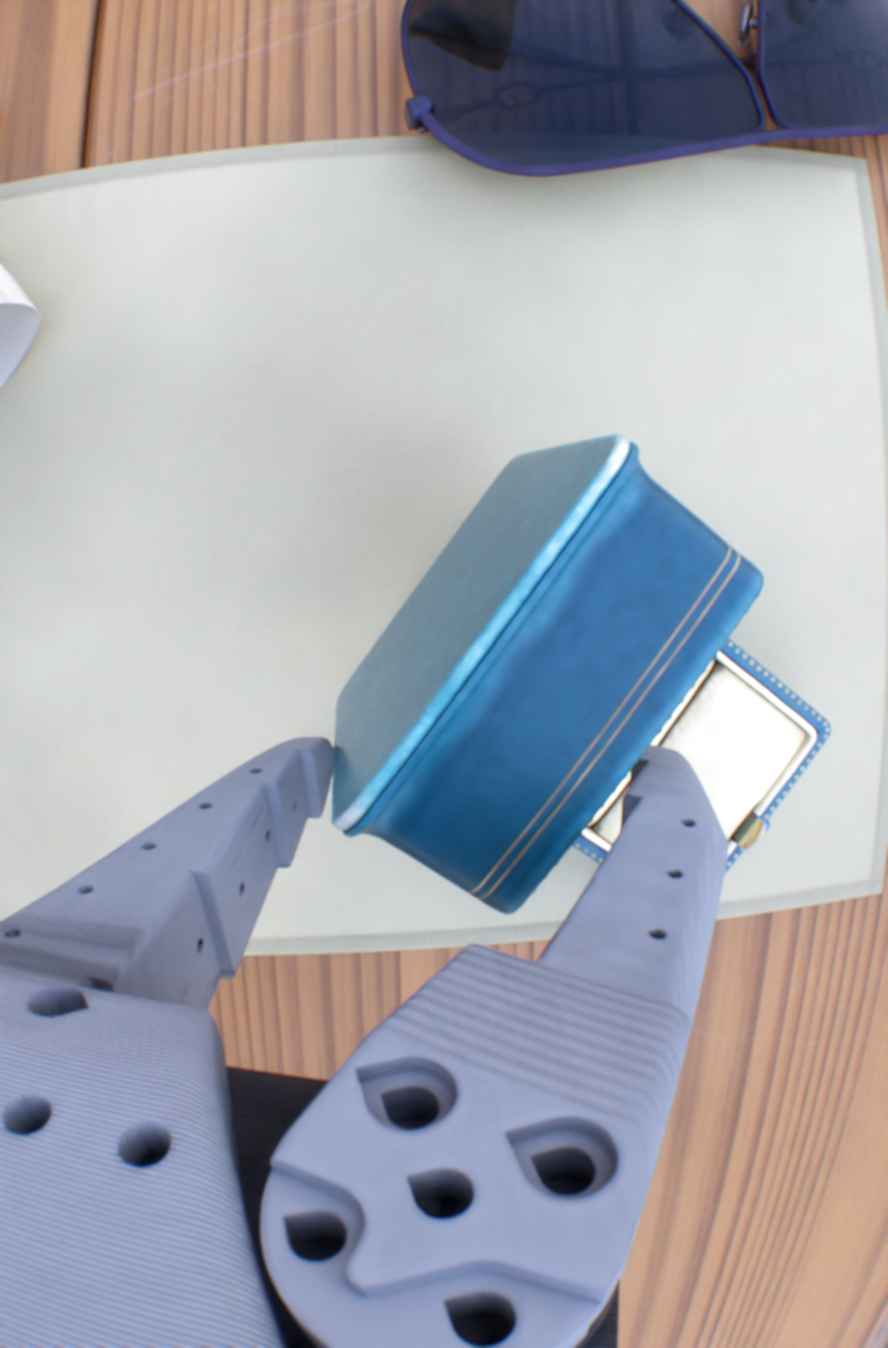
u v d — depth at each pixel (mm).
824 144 164
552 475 105
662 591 89
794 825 180
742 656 155
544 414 168
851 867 182
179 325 165
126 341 165
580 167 148
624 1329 203
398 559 171
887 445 170
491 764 91
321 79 162
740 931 186
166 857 89
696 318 166
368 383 167
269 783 105
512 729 90
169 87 161
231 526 170
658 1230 197
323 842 178
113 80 160
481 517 134
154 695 174
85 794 176
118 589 171
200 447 168
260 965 184
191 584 171
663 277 165
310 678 174
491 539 115
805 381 168
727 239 164
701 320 167
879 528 172
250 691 174
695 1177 195
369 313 165
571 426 169
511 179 162
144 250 163
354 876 179
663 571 89
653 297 166
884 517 172
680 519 88
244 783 105
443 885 180
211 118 162
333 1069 188
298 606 172
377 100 162
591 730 91
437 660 97
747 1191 197
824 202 163
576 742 91
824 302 166
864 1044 191
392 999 186
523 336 166
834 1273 203
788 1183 197
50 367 165
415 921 181
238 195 162
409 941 181
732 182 163
